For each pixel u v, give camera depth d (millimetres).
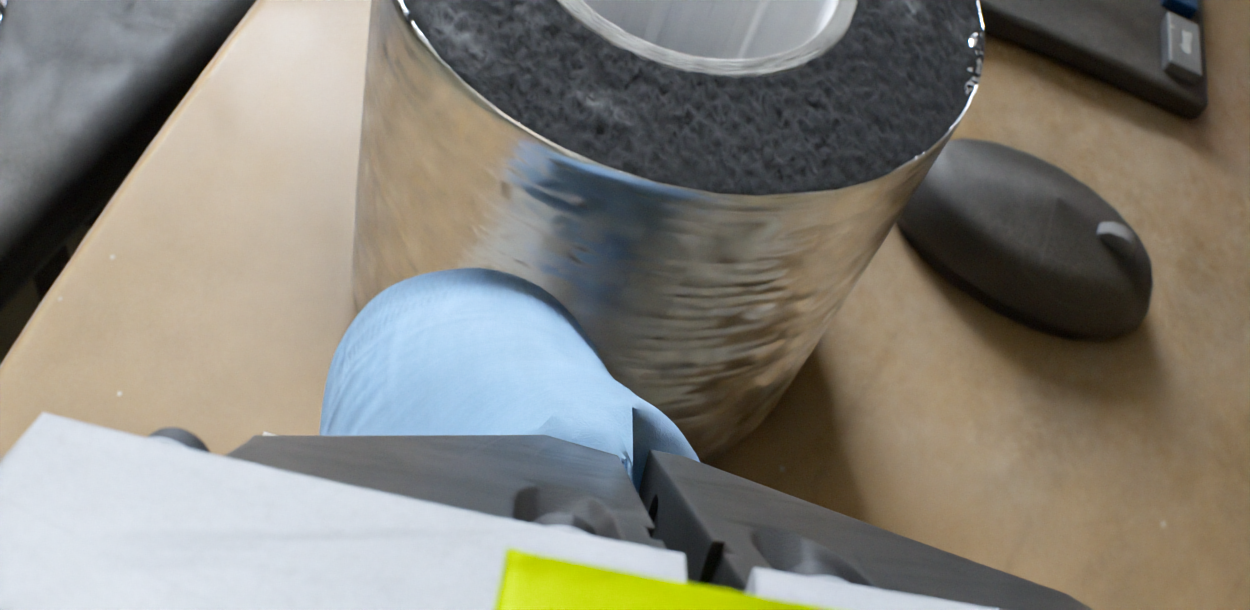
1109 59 507
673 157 256
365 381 229
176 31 771
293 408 360
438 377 195
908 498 391
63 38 746
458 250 294
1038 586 103
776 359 332
